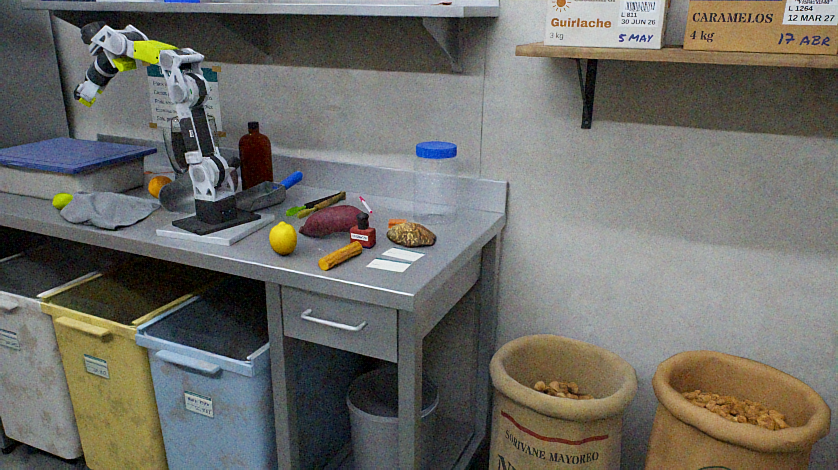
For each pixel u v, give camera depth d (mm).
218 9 1702
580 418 1434
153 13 2121
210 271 2011
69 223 1675
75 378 1846
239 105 2088
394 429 1650
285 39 1945
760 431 1278
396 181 1908
